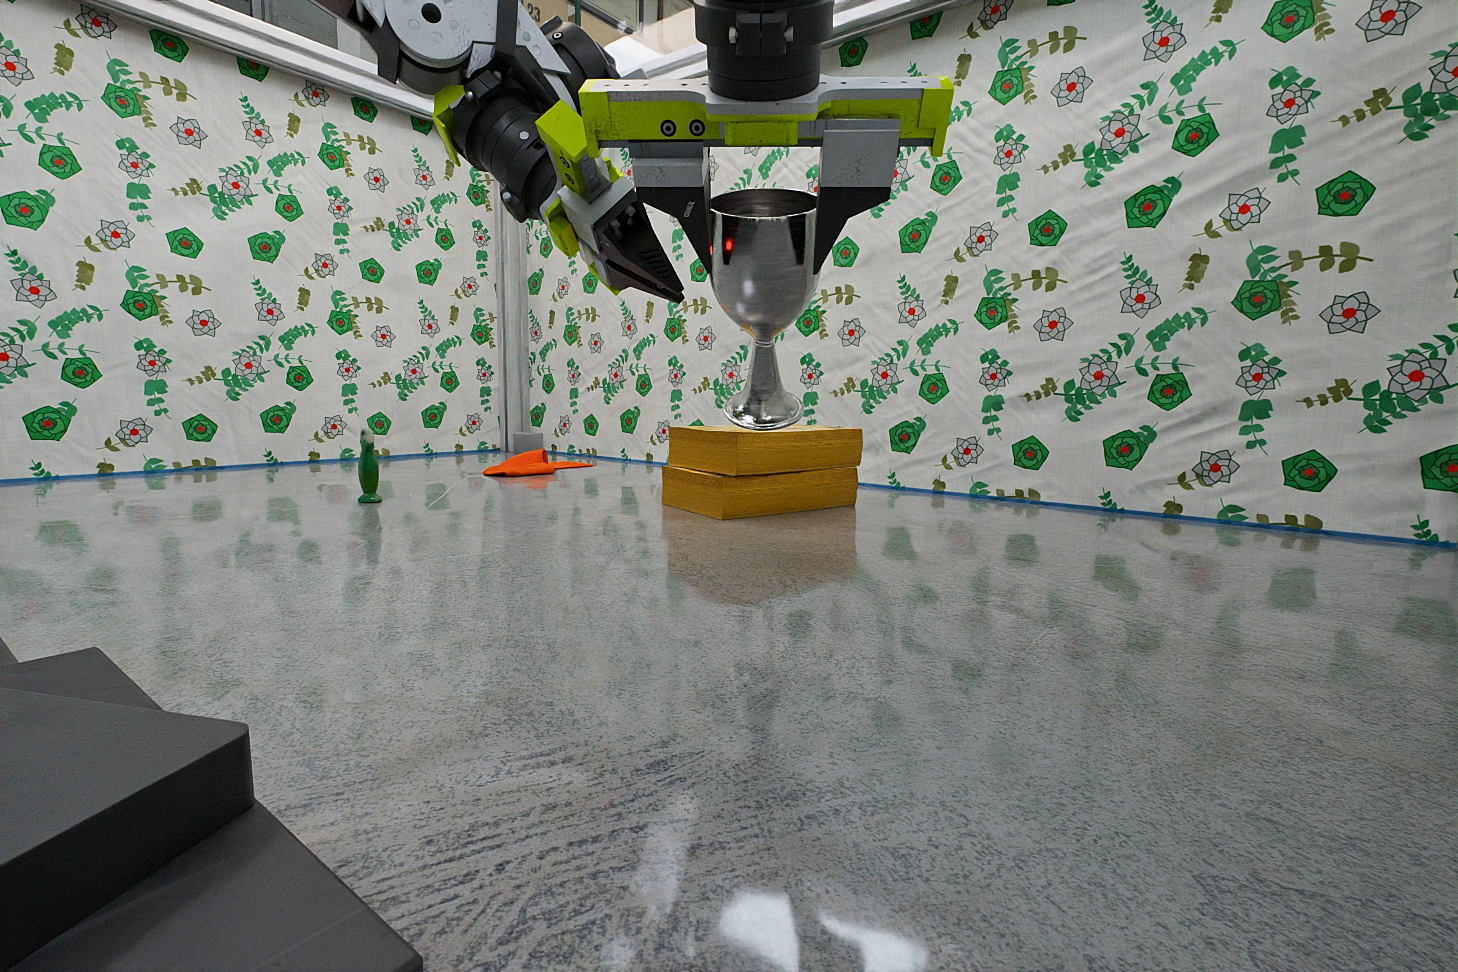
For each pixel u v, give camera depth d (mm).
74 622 332
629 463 1108
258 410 965
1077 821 191
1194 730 244
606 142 368
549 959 141
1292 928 153
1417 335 567
